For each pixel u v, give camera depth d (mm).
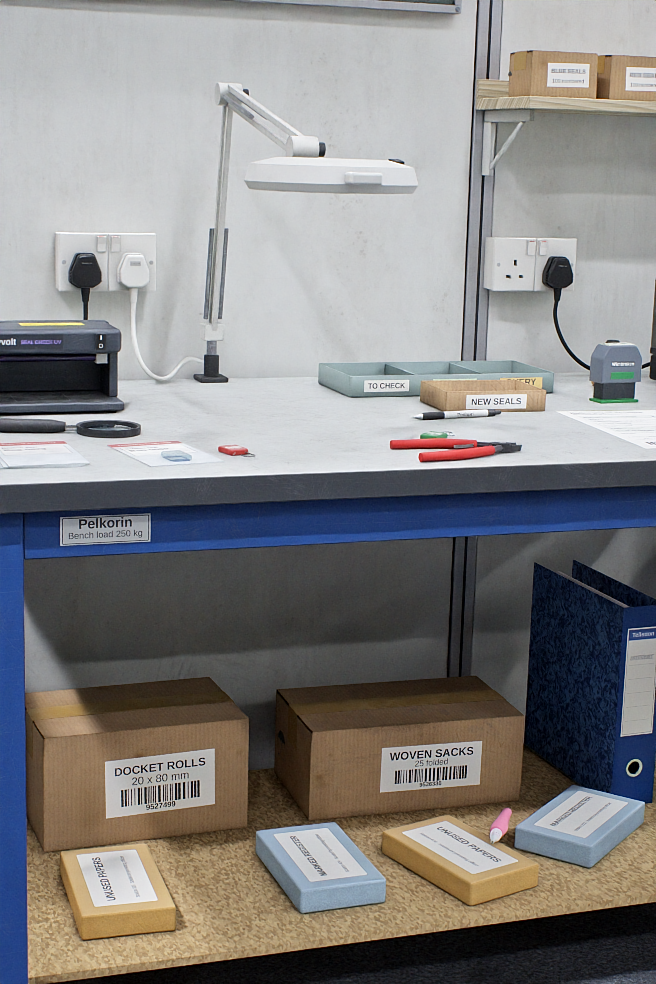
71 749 2270
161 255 2503
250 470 1824
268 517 1853
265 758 2729
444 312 2671
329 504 1874
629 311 2780
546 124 2663
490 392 2281
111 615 2593
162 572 2606
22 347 2140
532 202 2682
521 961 2390
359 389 2383
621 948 2438
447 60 2587
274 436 2045
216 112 2485
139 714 2357
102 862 2180
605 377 2390
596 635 2516
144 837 2336
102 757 2288
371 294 2625
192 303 2533
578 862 2290
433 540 2748
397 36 2553
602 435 2123
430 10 2537
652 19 2686
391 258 2623
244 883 2210
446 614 2784
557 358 2754
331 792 2423
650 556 2891
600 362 2389
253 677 2693
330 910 2138
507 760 2498
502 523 1950
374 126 2570
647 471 1960
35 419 2018
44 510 1733
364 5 2502
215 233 2446
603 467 1939
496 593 2807
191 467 1831
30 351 2145
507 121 2539
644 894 2210
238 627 2666
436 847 2258
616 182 2724
